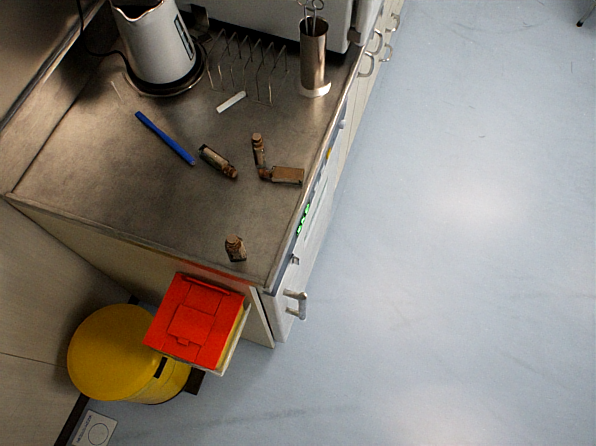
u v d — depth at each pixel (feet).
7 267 3.438
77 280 4.385
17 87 3.003
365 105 6.708
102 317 4.329
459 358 5.558
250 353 5.567
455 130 6.930
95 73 3.573
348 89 3.511
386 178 6.581
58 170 3.214
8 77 2.912
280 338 5.069
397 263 6.053
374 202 6.421
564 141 6.861
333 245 6.152
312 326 5.706
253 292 3.199
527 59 7.517
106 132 3.347
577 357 5.572
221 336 3.120
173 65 3.300
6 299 3.535
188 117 3.407
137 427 5.224
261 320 4.001
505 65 7.462
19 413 4.154
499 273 6.005
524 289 5.918
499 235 6.227
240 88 3.513
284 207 3.106
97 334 4.244
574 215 6.357
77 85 3.441
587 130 6.945
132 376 4.112
